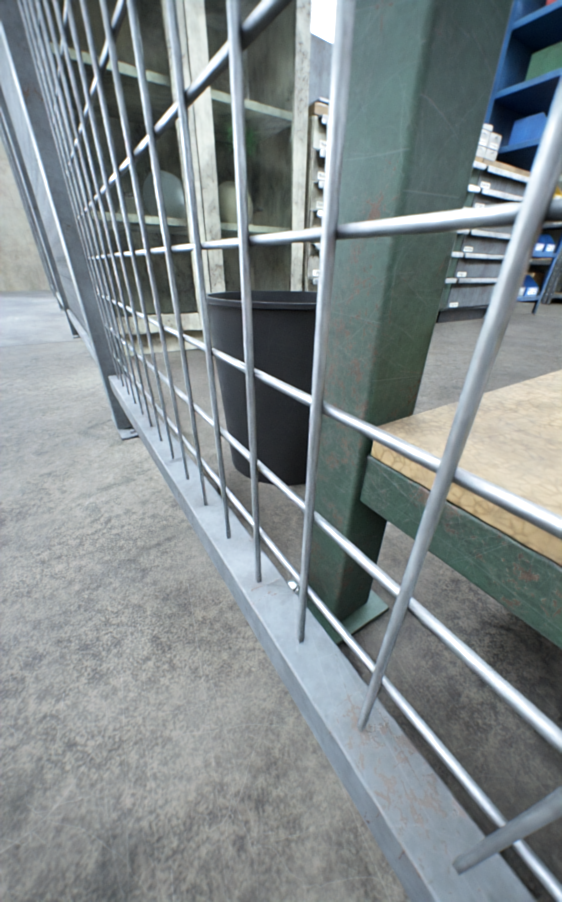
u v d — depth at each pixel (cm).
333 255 8.7
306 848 19.9
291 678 17.9
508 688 8.2
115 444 64.3
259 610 20.4
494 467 16.0
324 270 8.9
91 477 54.2
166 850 19.8
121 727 25.0
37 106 43.7
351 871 19.2
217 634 31.4
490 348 5.9
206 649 30.2
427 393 94.2
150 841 20.0
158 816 21.0
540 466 16.1
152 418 45.7
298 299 57.3
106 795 21.8
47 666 28.7
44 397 86.1
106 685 27.4
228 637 31.2
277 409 45.1
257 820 20.9
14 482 52.6
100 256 40.2
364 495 22.8
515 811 21.4
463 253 195.6
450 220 6.2
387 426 19.9
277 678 28.1
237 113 10.2
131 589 35.6
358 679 17.1
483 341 6.0
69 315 143.6
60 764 23.1
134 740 24.3
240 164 10.8
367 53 13.8
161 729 24.9
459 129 14.3
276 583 22.2
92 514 46.2
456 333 186.0
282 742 24.3
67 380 99.0
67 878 18.8
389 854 13.3
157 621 32.5
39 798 21.6
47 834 20.2
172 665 28.9
